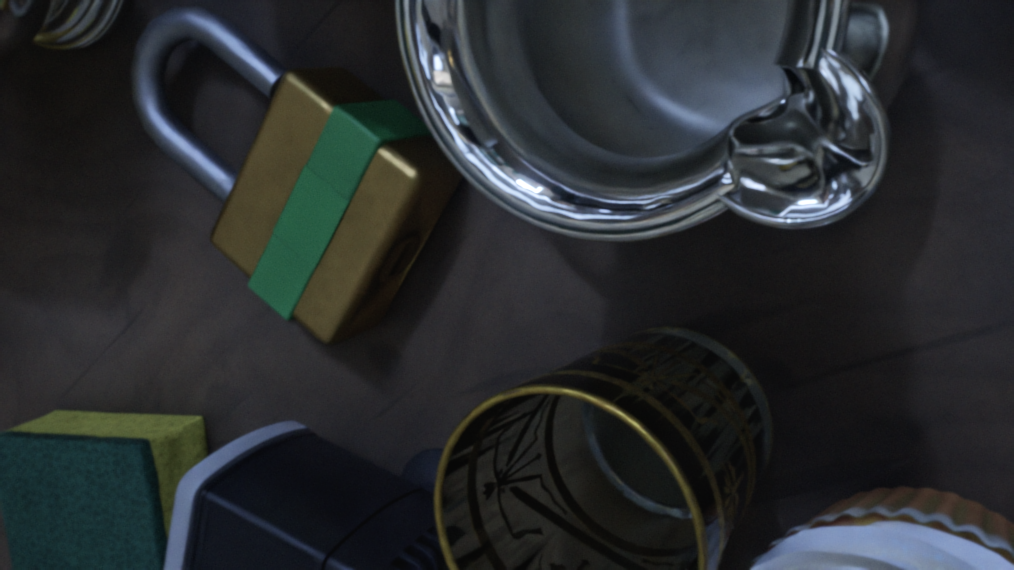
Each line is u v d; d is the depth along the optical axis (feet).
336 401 0.905
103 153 0.977
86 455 0.944
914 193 0.663
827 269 0.695
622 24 0.656
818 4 0.404
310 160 0.779
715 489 0.583
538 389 0.581
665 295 0.750
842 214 0.421
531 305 0.801
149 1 0.919
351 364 0.891
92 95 0.969
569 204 0.469
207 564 0.791
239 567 0.776
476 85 0.495
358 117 0.761
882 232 0.675
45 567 0.996
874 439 0.702
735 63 0.634
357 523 0.769
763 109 0.478
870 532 0.600
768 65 0.625
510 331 0.814
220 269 0.938
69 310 1.035
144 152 0.954
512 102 0.503
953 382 0.673
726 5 0.631
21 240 1.048
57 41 0.936
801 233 0.699
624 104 0.654
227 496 0.778
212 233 0.839
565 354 0.795
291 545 0.749
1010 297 0.649
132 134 0.956
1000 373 0.659
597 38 0.654
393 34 0.814
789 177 0.440
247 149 0.900
